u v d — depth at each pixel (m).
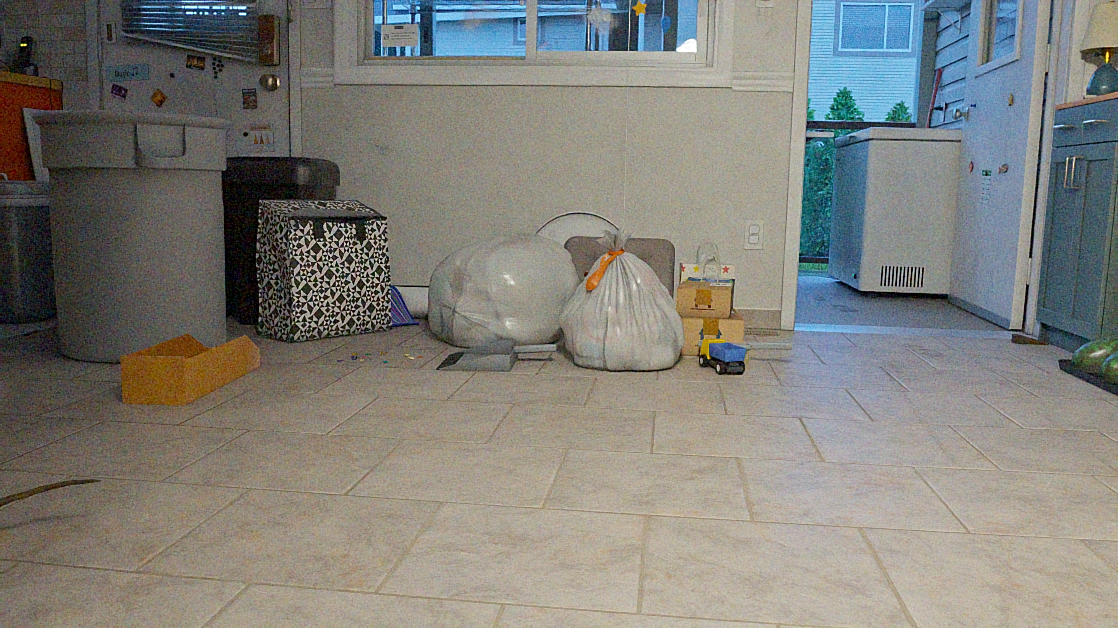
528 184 3.413
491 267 2.751
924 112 5.454
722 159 3.312
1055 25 3.188
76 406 2.008
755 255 3.350
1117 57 3.094
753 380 2.457
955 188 4.282
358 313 3.050
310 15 3.417
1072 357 2.666
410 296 3.392
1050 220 3.124
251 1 3.414
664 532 1.354
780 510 1.456
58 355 2.580
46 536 1.273
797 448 1.812
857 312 3.910
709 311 2.808
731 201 3.331
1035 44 3.277
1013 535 1.364
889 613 1.101
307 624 1.043
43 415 1.923
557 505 1.460
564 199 3.405
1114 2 2.894
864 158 4.402
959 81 4.937
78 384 2.223
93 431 1.814
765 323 3.373
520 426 1.936
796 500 1.505
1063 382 2.510
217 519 1.360
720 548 1.297
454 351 2.788
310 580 1.160
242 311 3.205
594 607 1.105
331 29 3.415
